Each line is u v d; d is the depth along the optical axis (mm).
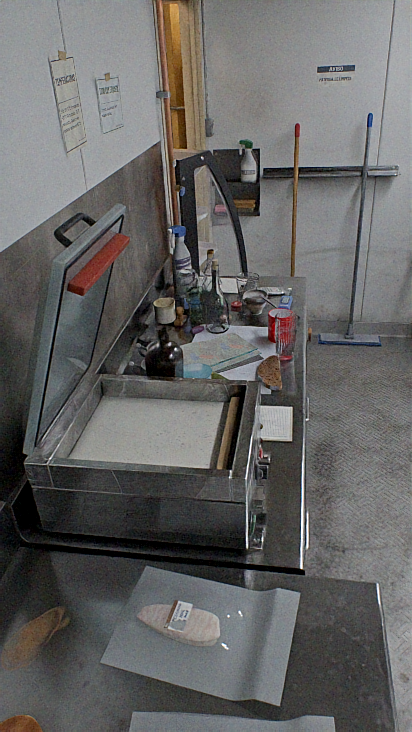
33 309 1177
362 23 2832
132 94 1795
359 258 3464
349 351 3553
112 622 966
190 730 808
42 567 1076
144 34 1899
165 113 2109
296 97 3055
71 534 1146
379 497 2425
